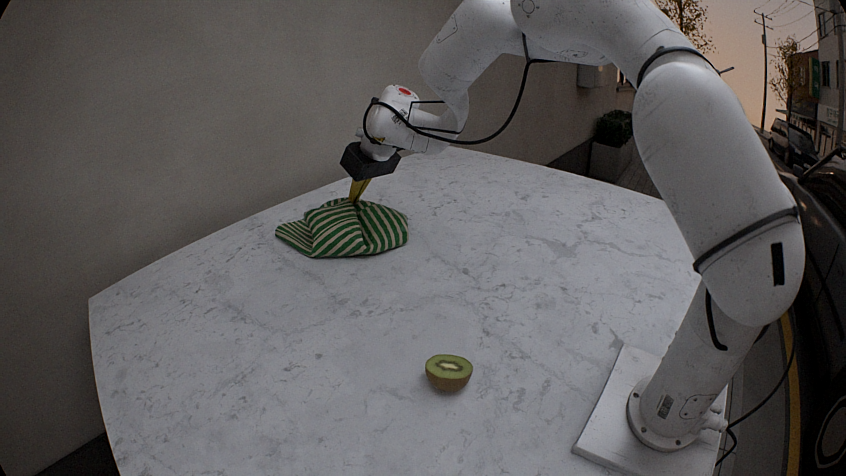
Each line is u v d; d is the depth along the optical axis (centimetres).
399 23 118.1
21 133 31.4
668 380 29.1
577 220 84.7
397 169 120.7
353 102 116.3
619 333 49.7
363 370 46.4
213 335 50.9
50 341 48.1
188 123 74.5
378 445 36.0
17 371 34.2
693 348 25.8
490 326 53.6
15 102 26.1
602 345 47.9
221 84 78.0
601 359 45.5
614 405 36.5
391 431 37.8
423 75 46.3
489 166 122.1
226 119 83.3
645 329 49.6
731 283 16.3
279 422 37.9
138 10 48.3
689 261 66.0
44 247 45.6
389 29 115.8
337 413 39.9
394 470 33.1
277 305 58.5
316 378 44.8
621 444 31.3
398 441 36.6
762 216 13.5
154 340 48.0
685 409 26.9
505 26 36.5
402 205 94.0
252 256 73.0
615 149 355.5
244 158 92.0
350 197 80.1
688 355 26.4
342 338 51.9
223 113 81.9
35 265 43.2
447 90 46.9
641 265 66.0
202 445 32.6
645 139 20.1
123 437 29.4
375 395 42.6
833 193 106.8
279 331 52.8
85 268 58.5
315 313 56.9
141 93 60.2
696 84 15.4
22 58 22.6
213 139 82.2
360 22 105.1
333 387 43.6
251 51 80.9
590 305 56.4
